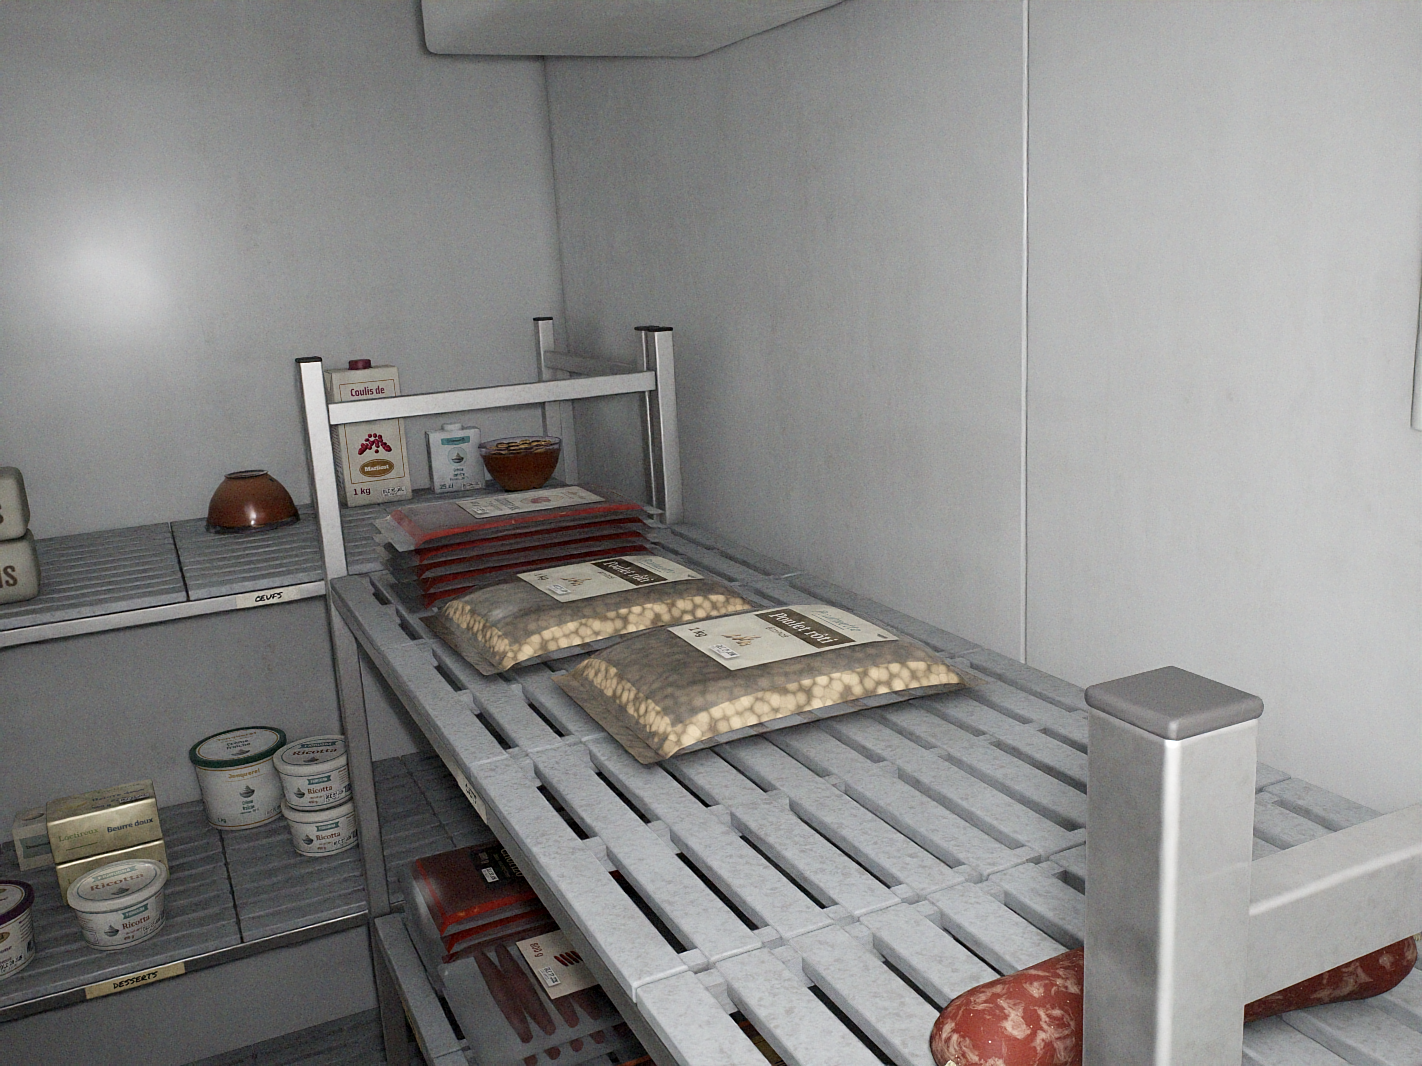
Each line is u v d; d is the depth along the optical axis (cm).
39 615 130.0
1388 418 71.0
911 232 110.0
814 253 125.5
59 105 163.1
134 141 167.5
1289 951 27.4
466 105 185.3
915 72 106.0
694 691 85.4
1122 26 84.5
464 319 191.1
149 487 176.3
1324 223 72.9
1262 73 75.1
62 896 153.9
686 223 151.7
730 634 95.3
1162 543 88.3
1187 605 87.0
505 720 92.5
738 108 135.4
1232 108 77.5
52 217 165.1
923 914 63.3
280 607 187.2
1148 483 88.6
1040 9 91.4
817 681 87.3
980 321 103.1
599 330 184.3
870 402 120.1
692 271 152.1
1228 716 24.4
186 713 184.2
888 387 116.9
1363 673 75.0
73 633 131.7
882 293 115.5
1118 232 87.7
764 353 138.3
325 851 163.3
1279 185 75.2
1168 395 85.7
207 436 178.4
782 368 135.1
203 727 185.6
